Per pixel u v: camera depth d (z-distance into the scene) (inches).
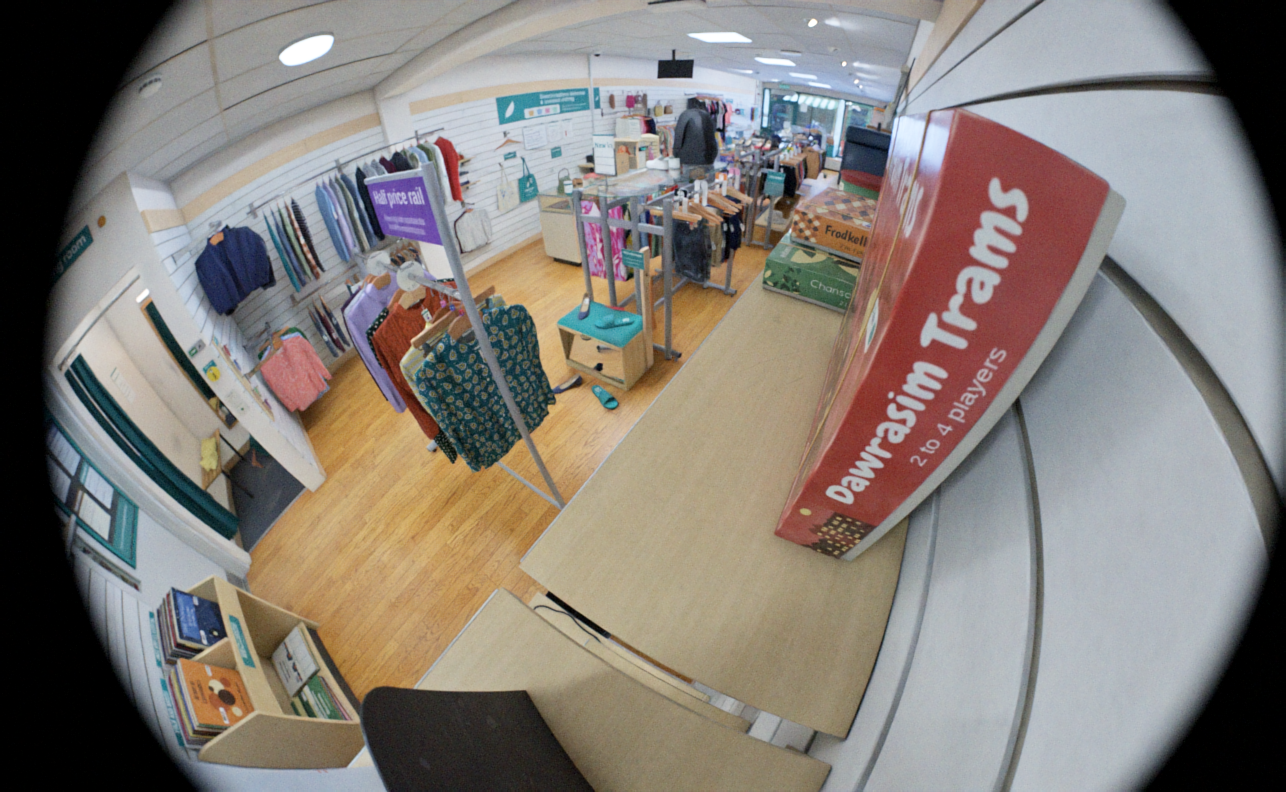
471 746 3.05
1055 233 2.39
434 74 72.92
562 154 178.55
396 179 27.71
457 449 43.24
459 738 2.99
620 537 9.80
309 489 72.80
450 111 110.84
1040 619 2.98
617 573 9.01
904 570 8.42
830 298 18.00
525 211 176.22
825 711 5.99
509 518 74.76
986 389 4.06
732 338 16.49
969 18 10.22
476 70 109.30
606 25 91.05
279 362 70.35
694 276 103.09
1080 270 2.41
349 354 116.23
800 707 6.17
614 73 177.71
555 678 6.79
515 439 53.77
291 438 66.68
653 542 9.71
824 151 259.36
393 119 88.89
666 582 8.85
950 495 7.81
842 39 84.94
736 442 12.28
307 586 52.62
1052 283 2.72
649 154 172.12
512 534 71.96
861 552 8.34
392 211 32.52
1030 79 5.27
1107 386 3.02
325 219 81.66
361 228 86.19
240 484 67.66
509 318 44.42
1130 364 2.52
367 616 52.16
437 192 25.95
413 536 68.61
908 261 3.91
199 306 37.21
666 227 83.10
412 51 55.06
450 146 103.44
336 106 69.01
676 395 13.90
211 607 20.70
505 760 3.41
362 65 48.24
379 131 89.33
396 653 47.98
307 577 54.29
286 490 70.67
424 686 5.98
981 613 4.20
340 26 23.62
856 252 18.34
